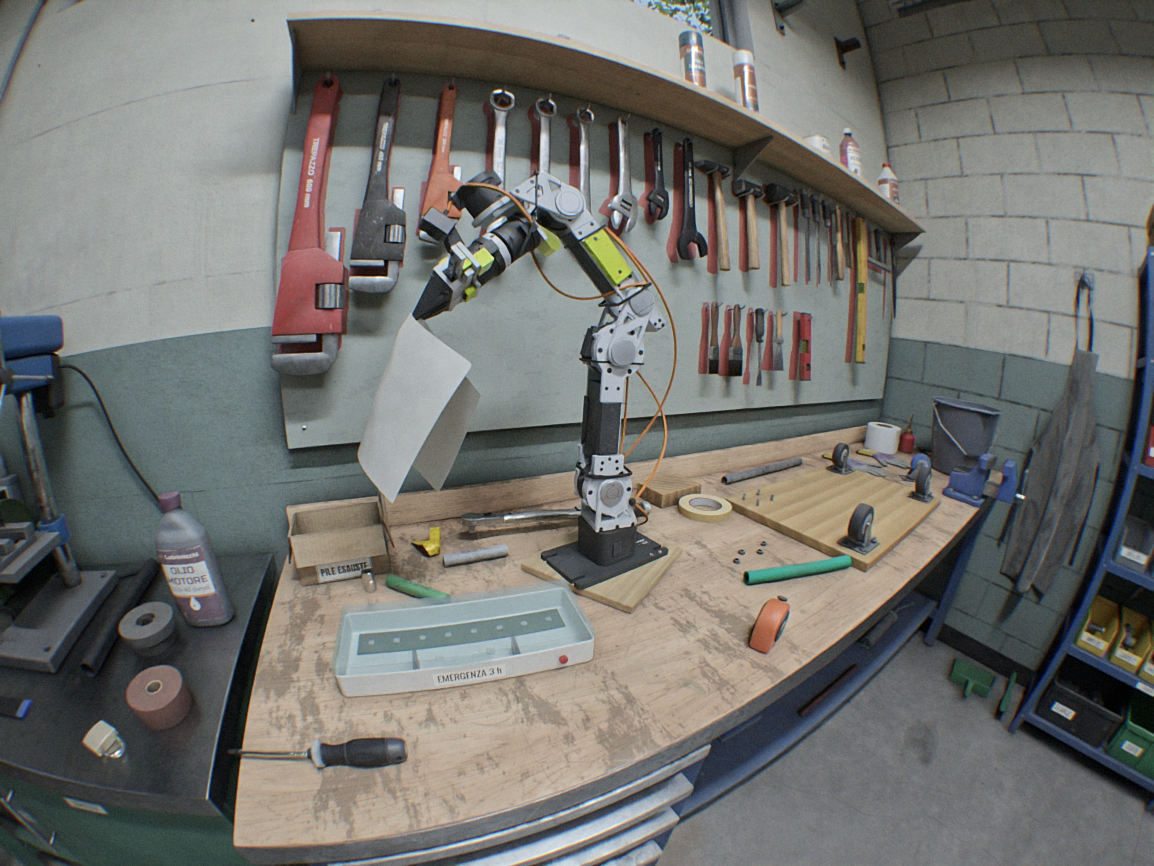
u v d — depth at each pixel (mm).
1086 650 598
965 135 1041
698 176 993
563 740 389
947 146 1144
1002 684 1030
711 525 915
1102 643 540
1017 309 1065
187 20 386
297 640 497
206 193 570
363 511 755
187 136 507
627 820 404
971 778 704
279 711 369
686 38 759
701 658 512
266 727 340
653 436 1165
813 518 876
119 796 186
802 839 745
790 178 1139
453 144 735
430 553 755
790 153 968
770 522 887
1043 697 739
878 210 1249
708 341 1128
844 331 1425
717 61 963
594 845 438
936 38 921
